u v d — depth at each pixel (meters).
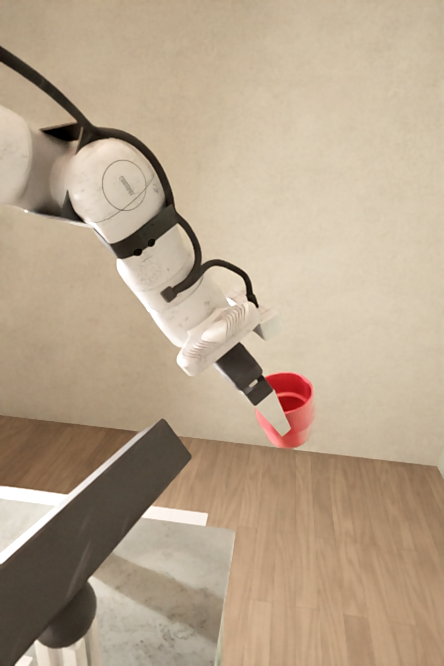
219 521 1.930
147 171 0.349
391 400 2.247
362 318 2.124
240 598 1.589
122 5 1.827
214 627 0.566
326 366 2.238
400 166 1.872
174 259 0.397
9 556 0.157
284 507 2.020
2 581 0.151
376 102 1.804
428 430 2.272
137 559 0.660
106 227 0.345
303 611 1.550
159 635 0.555
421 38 1.707
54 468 2.231
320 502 2.057
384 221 1.957
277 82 1.835
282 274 2.111
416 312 2.074
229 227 2.073
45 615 0.155
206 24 1.803
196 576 0.636
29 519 0.727
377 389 2.238
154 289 0.404
